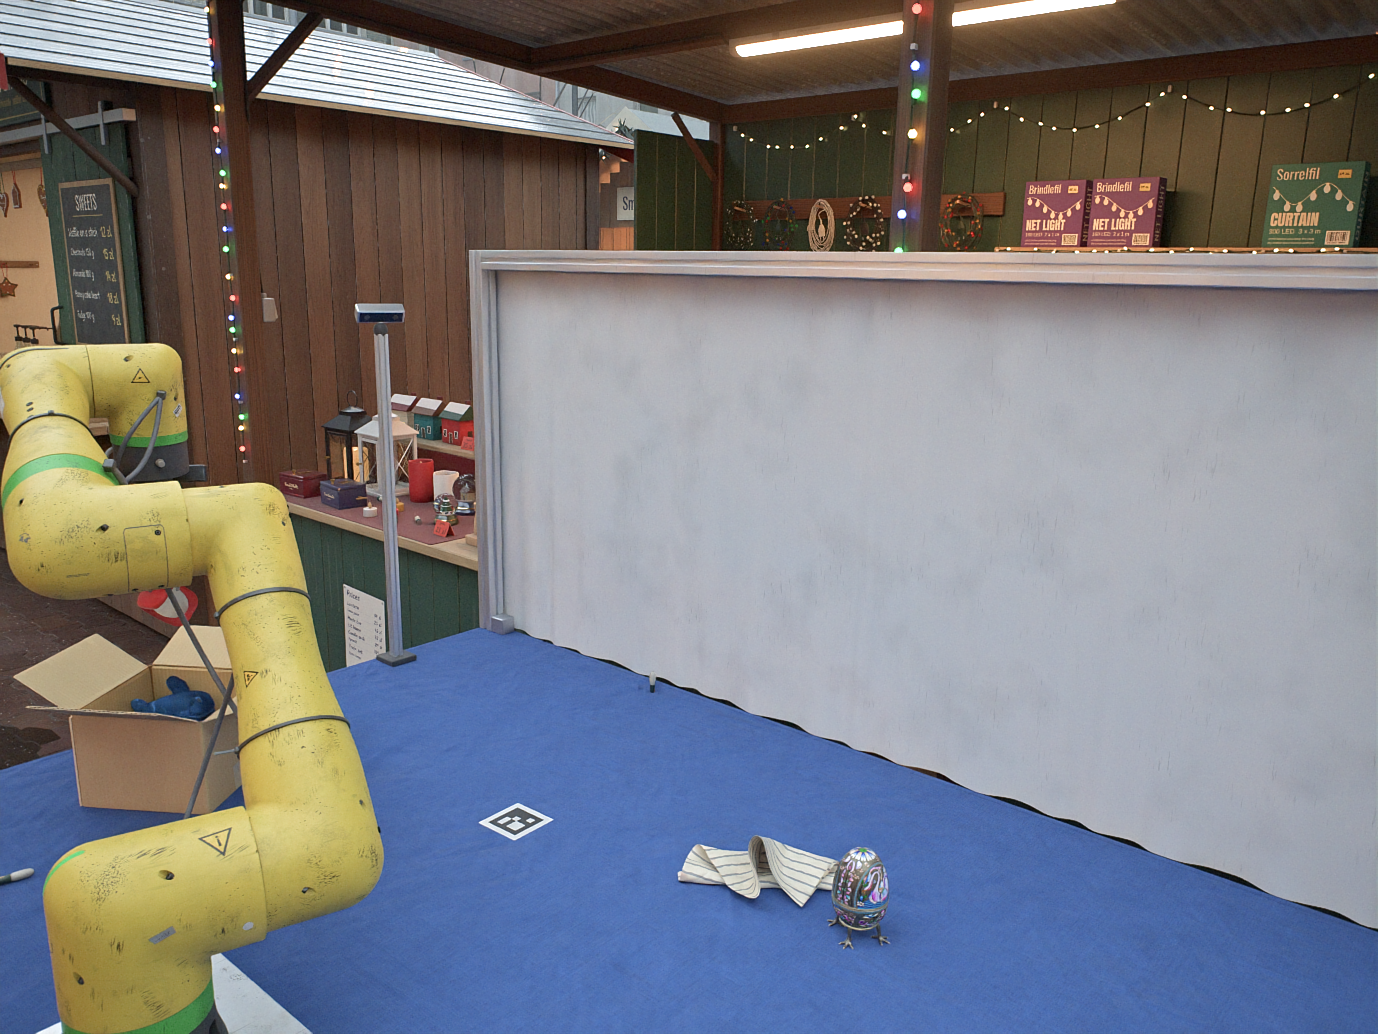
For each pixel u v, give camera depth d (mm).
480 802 1652
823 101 4312
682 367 1984
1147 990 1245
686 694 2086
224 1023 1113
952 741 1744
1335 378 1305
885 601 1782
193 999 1035
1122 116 3573
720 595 2020
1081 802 1619
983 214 3944
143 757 1585
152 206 3960
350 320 4659
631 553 2154
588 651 2281
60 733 3600
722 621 2030
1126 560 1504
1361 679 1341
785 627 1934
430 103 4884
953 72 4010
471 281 2264
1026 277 1483
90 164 4130
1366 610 1323
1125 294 1450
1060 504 1562
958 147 3987
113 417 1531
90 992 979
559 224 5454
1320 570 1345
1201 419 1411
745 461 1926
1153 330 1431
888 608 1781
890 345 1692
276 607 1204
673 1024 1174
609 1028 1166
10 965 1251
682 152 4565
